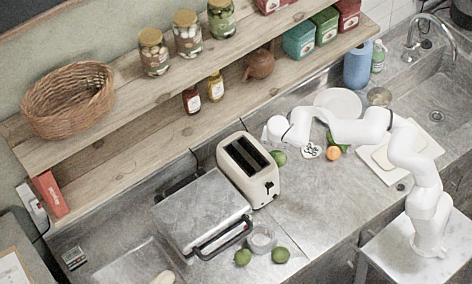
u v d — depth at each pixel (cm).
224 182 288.6
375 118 245.9
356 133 245.6
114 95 234.3
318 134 316.7
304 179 303.8
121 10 231.5
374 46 325.1
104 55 240.0
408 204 251.6
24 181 256.4
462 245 283.1
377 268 283.0
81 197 248.5
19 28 209.6
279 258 278.3
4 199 256.8
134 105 231.4
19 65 221.3
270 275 279.6
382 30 333.5
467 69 339.9
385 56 340.1
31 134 227.4
